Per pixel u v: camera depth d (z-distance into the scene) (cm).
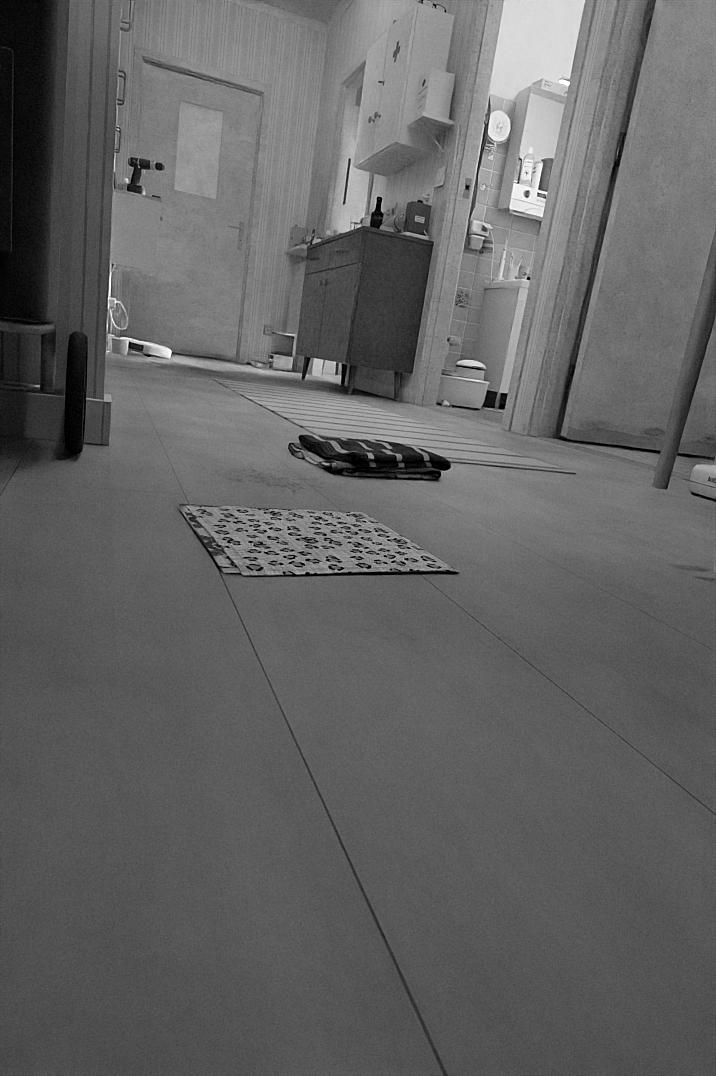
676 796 35.0
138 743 32.7
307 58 530.9
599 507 120.8
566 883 27.7
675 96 231.4
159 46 496.6
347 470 113.6
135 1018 19.7
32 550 56.5
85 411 103.4
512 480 137.5
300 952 22.7
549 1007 22.0
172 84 511.2
